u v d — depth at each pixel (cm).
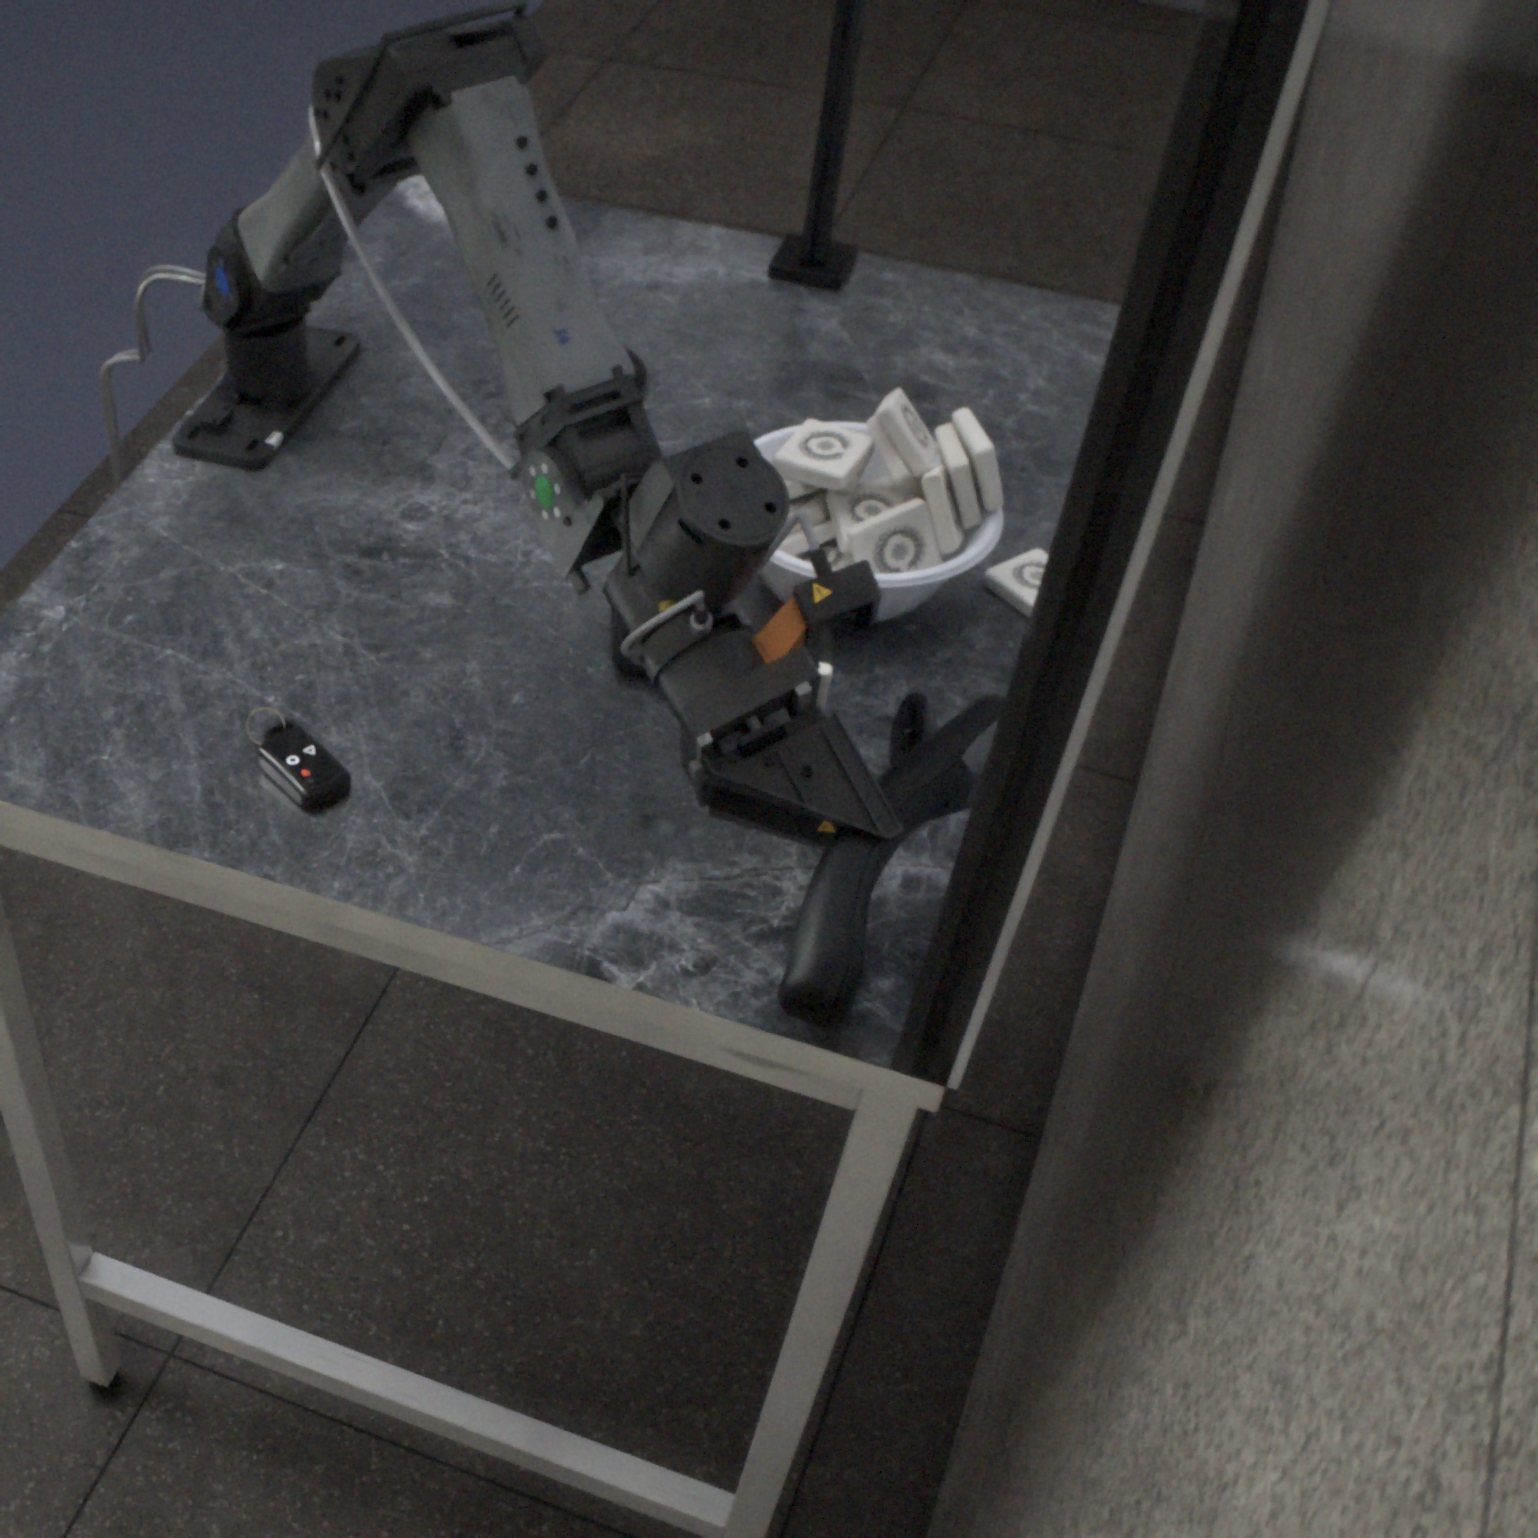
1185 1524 63.3
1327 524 114.1
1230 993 94.0
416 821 107.4
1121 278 292.5
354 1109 196.1
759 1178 187.9
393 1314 180.7
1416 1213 48.2
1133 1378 84.4
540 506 99.3
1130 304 60.4
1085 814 217.0
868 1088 96.3
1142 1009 133.7
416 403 134.3
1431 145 115.7
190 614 120.4
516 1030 201.4
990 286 141.3
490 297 96.6
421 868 105.0
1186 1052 103.2
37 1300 184.0
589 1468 146.0
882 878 102.7
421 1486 169.5
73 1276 159.6
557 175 321.6
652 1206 186.6
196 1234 187.7
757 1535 141.0
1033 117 329.9
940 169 317.9
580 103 339.6
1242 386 262.5
